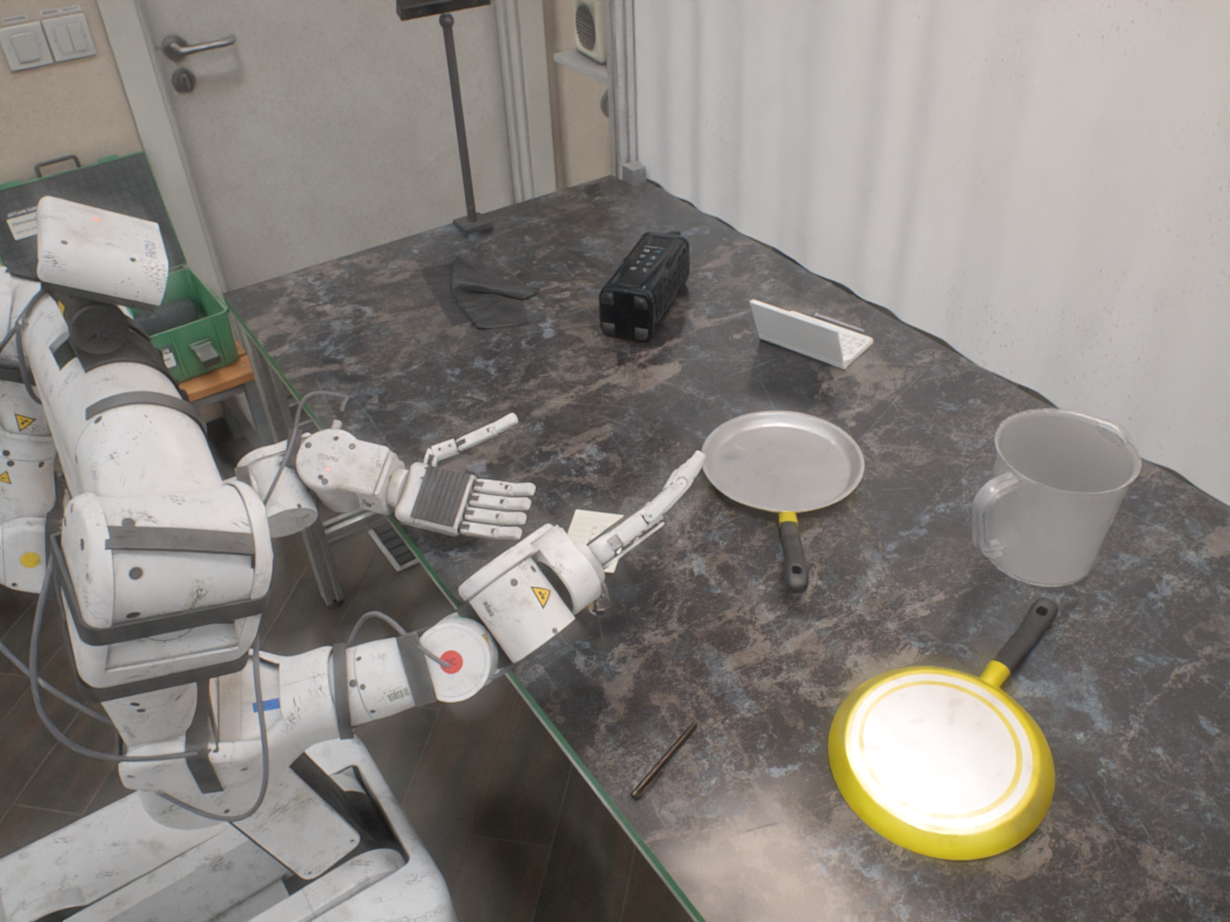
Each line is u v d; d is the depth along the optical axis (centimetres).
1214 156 117.8
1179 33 115.5
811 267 184.8
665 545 130.1
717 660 115.1
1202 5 112.1
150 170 234.1
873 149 162.2
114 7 217.3
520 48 278.4
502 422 132.5
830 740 105.2
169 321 240.7
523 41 276.4
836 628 118.2
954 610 119.8
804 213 181.5
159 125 234.4
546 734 204.8
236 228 266.5
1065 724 106.6
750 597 122.5
